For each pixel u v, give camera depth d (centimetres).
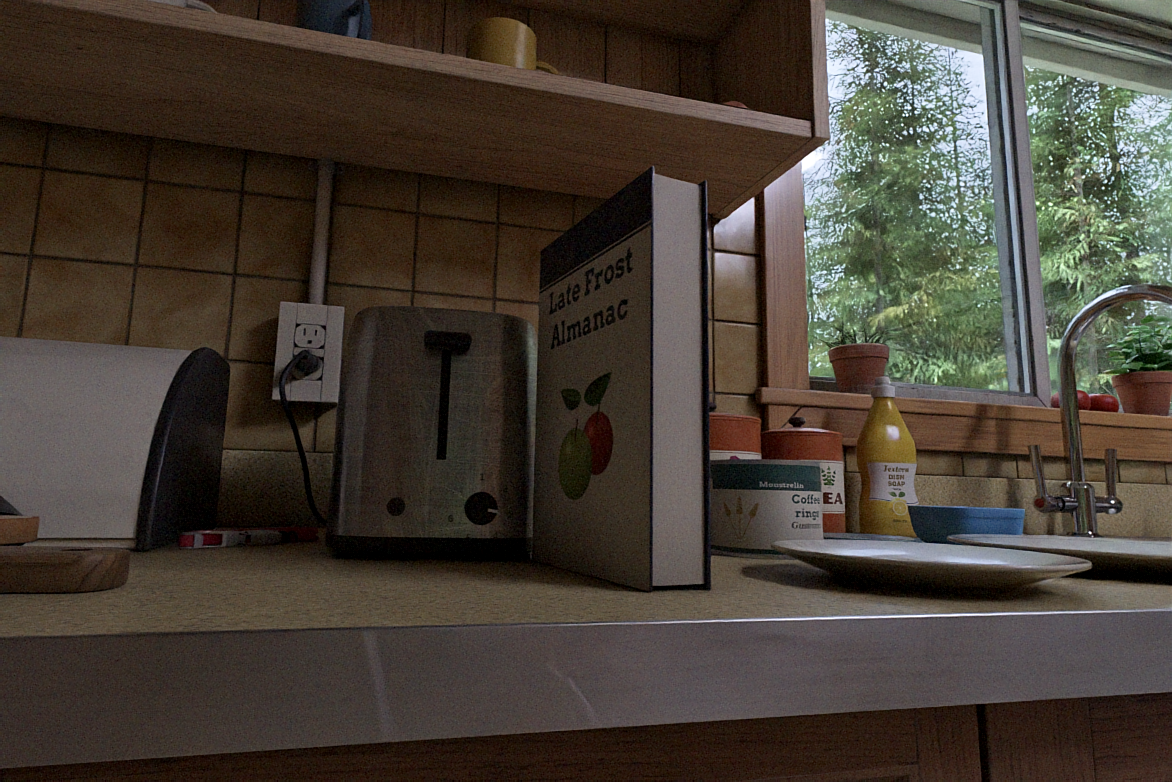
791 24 84.5
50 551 31.7
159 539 51.7
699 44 104.7
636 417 38.0
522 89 70.6
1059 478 112.9
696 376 38.6
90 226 80.6
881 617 30.0
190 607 28.2
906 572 37.3
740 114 76.7
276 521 79.4
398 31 92.4
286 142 82.9
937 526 73.1
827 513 82.7
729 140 79.8
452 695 24.9
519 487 50.1
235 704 23.1
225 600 30.0
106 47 65.4
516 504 49.7
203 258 83.4
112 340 79.6
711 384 98.8
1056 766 36.0
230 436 81.4
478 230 93.0
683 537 36.9
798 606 32.4
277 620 26.0
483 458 49.3
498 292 92.5
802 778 32.3
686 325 38.8
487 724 25.1
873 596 36.4
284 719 23.4
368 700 24.2
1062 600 36.9
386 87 70.9
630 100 73.3
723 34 102.2
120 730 22.2
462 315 51.6
